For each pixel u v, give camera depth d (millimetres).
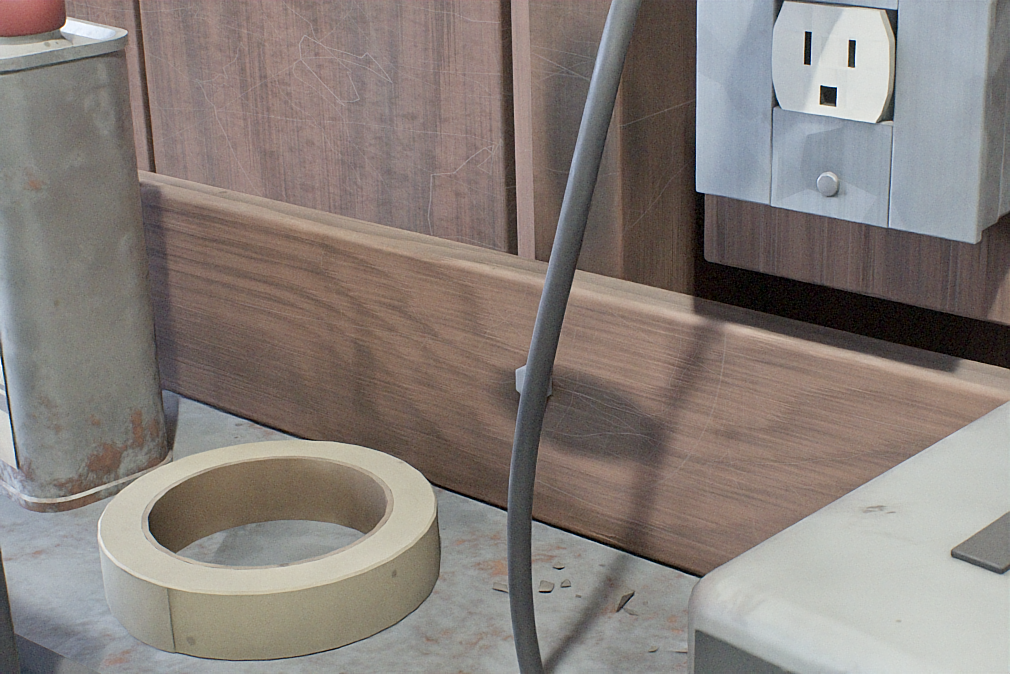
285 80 768
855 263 498
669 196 568
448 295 580
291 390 650
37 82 556
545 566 557
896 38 434
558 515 577
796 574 273
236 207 642
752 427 513
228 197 655
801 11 429
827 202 443
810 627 260
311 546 575
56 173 569
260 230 634
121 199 589
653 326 526
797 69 435
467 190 716
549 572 553
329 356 630
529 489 397
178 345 689
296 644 506
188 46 805
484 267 567
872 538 284
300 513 592
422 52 709
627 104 538
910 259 485
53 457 598
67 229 577
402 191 741
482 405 585
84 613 536
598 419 552
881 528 287
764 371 504
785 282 627
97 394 601
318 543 577
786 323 508
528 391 384
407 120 726
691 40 559
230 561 566
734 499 525
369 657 507
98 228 585
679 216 576
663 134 558
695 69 565
